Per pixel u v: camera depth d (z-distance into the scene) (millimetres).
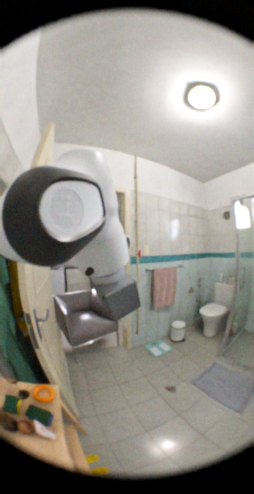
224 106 584
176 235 1841
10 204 61
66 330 1092
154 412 467
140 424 348
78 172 111
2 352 356
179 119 922
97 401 576
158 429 280
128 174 1573
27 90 291
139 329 1523
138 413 468
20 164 741
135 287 203
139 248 1575
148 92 636
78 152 128
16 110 342
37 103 527
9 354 405
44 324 570
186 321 1898
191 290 1826
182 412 414
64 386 477
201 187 2246
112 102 747
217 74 274
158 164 1803
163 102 735
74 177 93
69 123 920
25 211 66
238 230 1064
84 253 169
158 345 1467
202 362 1003
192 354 1192
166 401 576
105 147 1420
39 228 74
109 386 787
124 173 1549
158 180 1775
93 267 175
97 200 126
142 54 250
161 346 1438
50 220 81
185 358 1147
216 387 574
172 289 1654
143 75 457
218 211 2028
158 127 1079
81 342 1150
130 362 1175
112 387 777
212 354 1087
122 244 193
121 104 779
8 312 494
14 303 697
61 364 673
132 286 199
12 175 663
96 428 276
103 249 170
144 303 1569
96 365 1083
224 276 1897
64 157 119
